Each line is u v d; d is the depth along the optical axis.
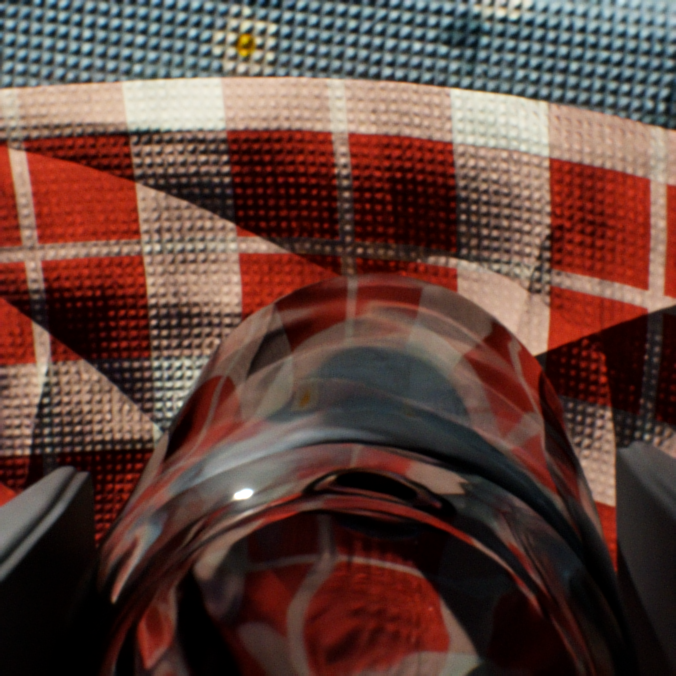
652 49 0.202
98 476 0.214
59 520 0.124
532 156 0.202
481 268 0.206
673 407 0.208
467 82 0.204
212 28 0.204
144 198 0.207
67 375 0.212
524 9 0.202
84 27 0.204
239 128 0.204
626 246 0.204
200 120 0.204
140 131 0.205
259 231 0.207
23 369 0.212
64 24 0.204
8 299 0.210
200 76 0.205
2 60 0.206
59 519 0.124
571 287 0.205
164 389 0.212
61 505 0.128
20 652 0.113
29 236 0.208
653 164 0.202
